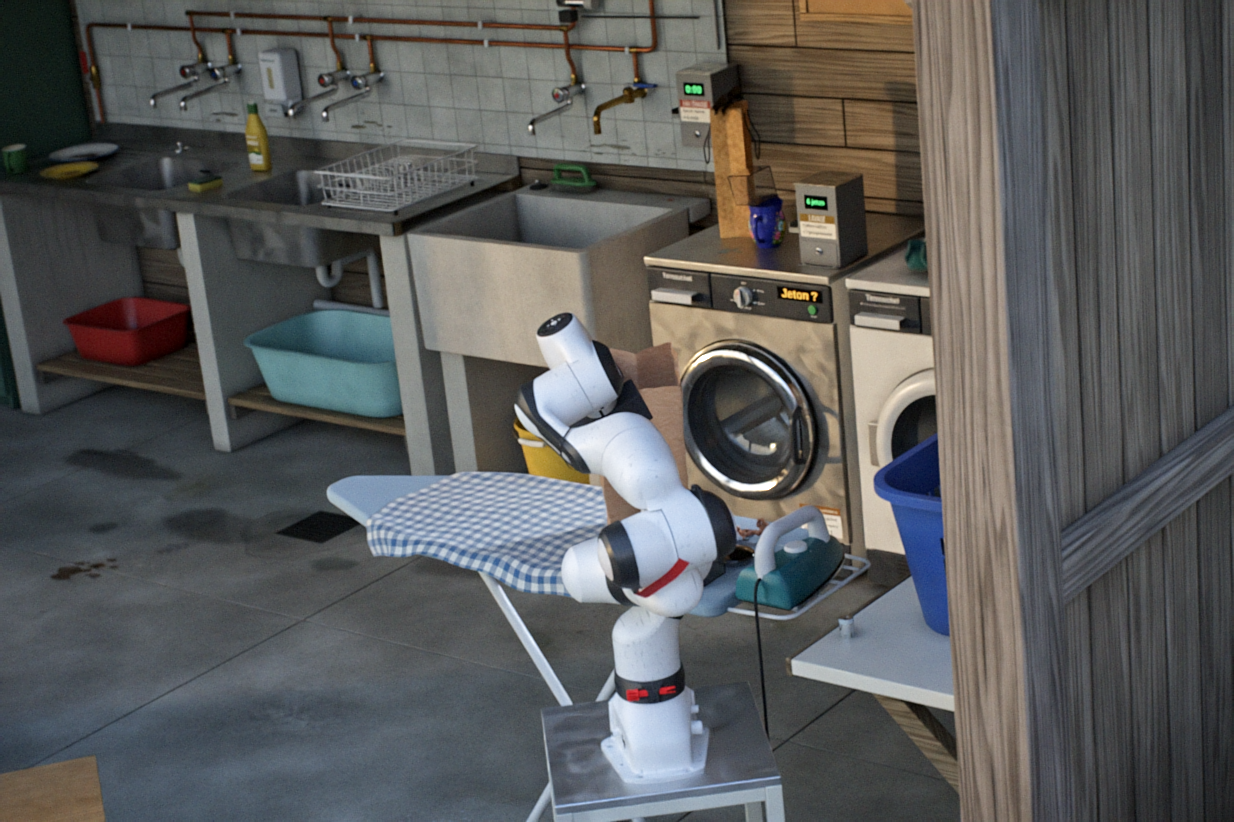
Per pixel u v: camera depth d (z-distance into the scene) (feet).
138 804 18.858
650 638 13.370
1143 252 12.112
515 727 19.478
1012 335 10.468
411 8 25.269
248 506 24.872
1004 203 10.270
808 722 19.054
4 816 13.302
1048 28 11.058
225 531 24.262
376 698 20.245
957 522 10.926
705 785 13.211
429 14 25.141
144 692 20.814
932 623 13.428
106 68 28.548
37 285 28.177
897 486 13.476
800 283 20.781
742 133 21.710
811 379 21.042
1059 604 11.138
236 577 23.081
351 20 25.636
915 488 13.613
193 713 20.320
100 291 28.926
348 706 20.152
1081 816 12.356
